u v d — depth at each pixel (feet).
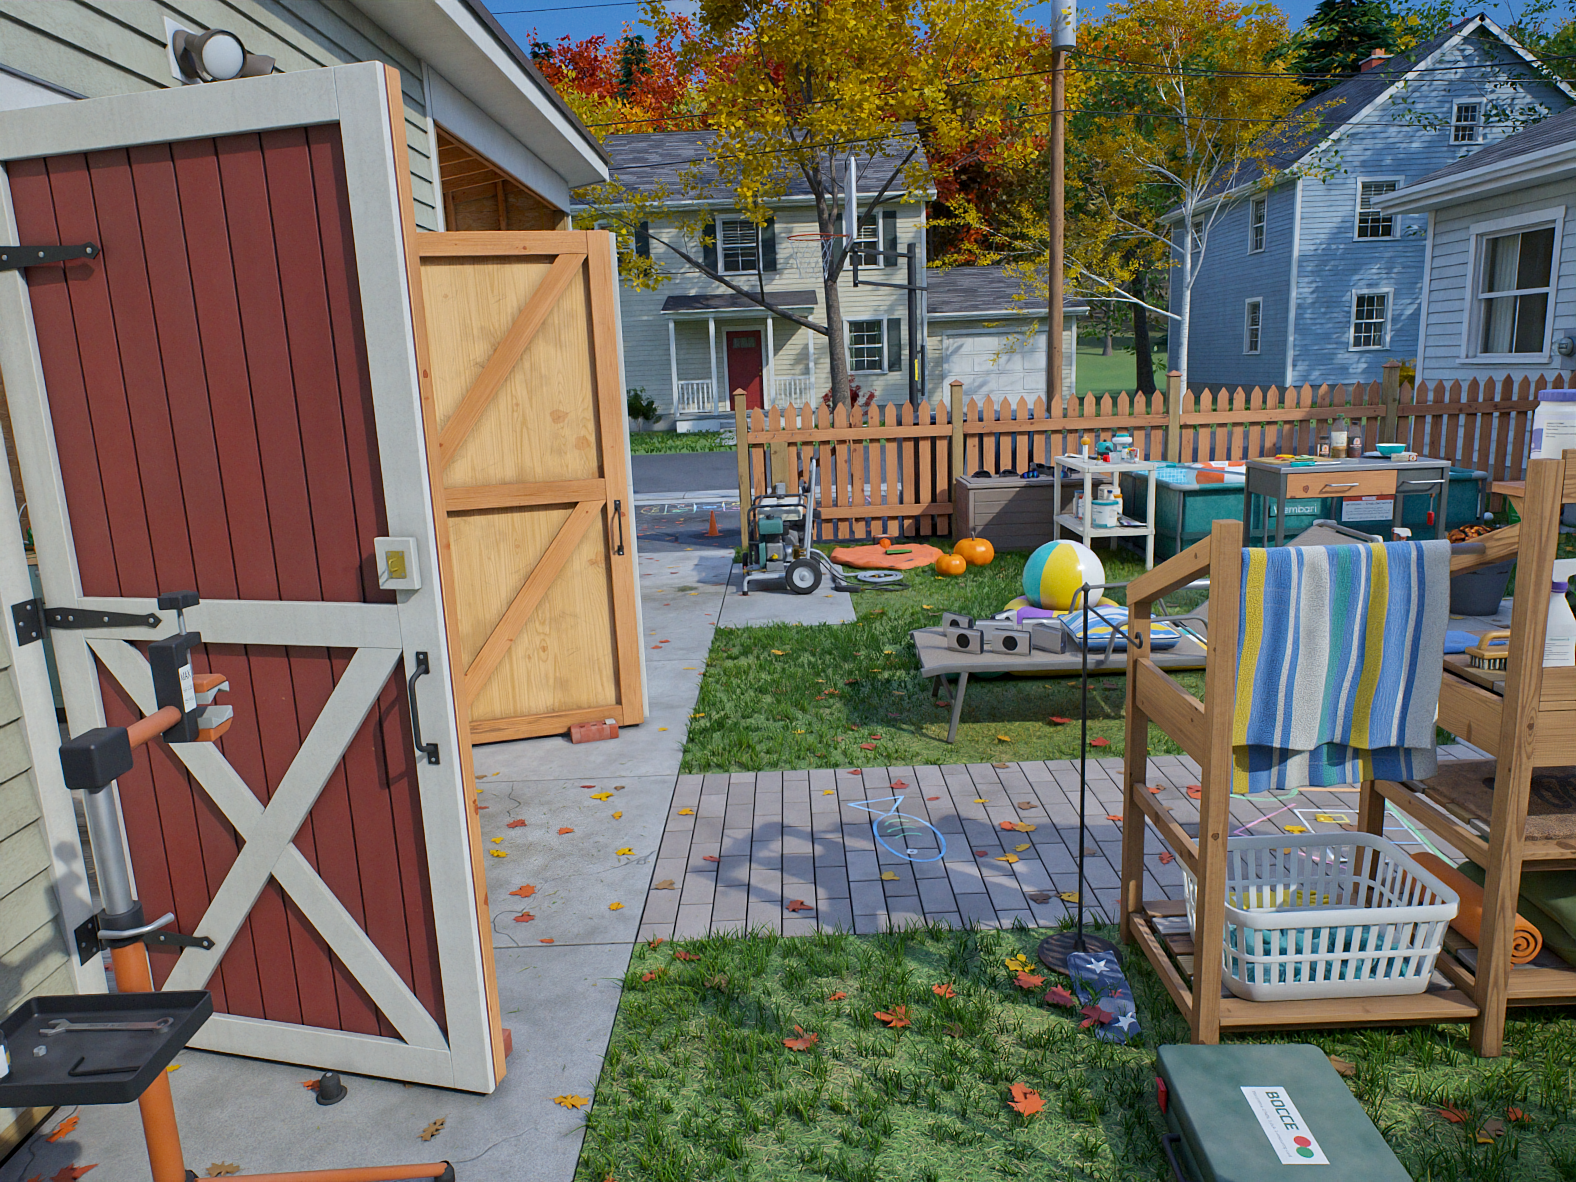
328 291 6.518
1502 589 19.082
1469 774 8.373
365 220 6.272
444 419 13.738
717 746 13.919
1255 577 7.182
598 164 26.589
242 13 10.947
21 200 6.950
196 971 7.907
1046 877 10.293
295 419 6.755
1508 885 7.193
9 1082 4.432
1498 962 7.310
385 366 6.439
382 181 6.192
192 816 7.677
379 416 6.522
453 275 13.445
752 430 28.742
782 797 12.777
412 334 6.417
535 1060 7.861
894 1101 7.286
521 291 13.693
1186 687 15.902
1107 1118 7.040
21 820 7.341
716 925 9.661
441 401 13.688
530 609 14.367
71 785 4.663
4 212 6.930
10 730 7.311
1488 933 7.319
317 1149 7.041
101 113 6.586
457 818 6.997
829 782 12.843
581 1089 7.522
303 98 6.212
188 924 7.909
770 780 12.980
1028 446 29.533
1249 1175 5.980
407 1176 6.398
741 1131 7.062
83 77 8.340
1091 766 12.996
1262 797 11.904
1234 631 6.828
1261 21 67.712
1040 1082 7.415
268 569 7.051
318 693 7.156
